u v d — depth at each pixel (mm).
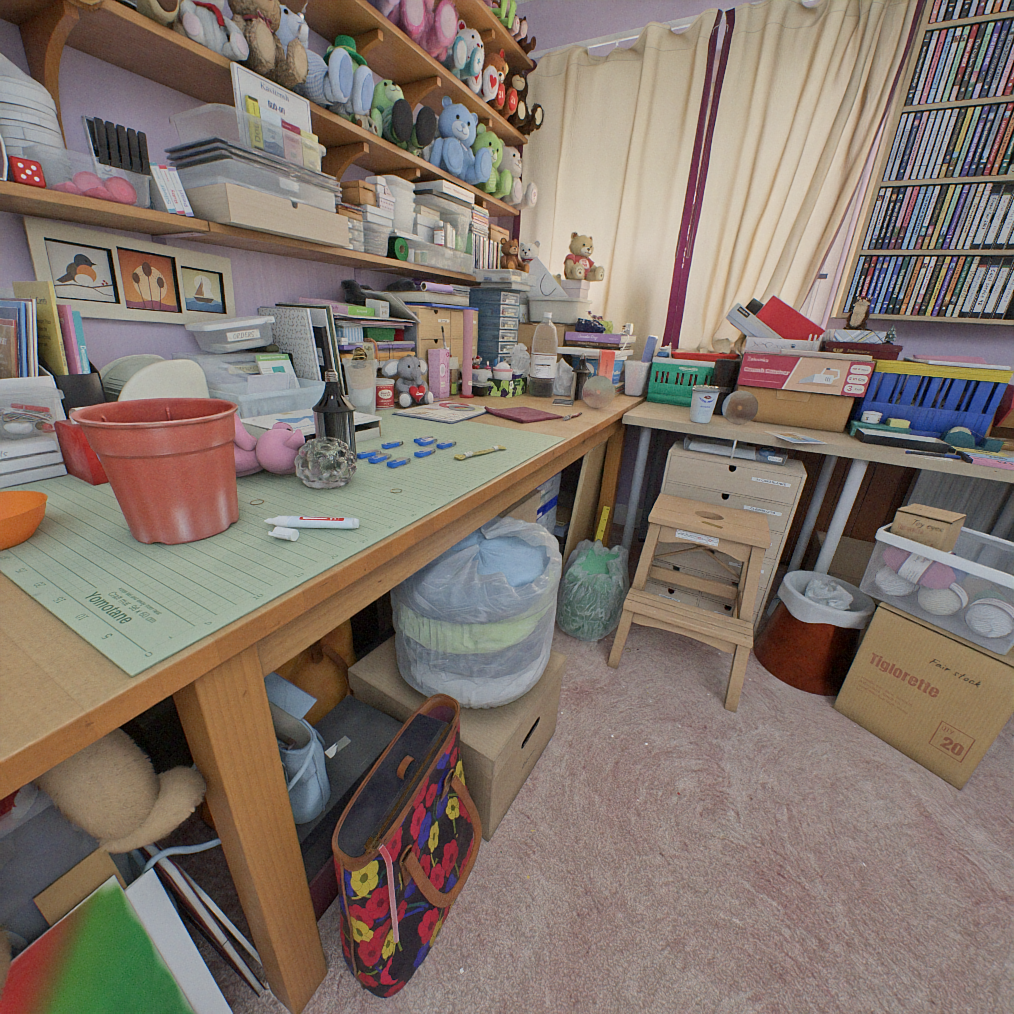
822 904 841
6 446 671
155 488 501
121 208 804
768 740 1188
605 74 1770
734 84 1584
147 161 810
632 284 1983
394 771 669
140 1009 491
